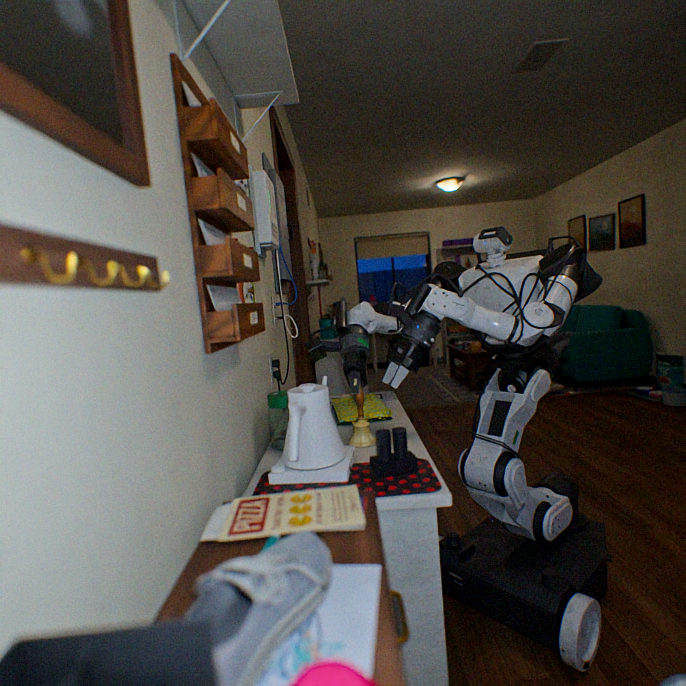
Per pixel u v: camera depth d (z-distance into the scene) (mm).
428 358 7261
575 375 4542
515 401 1488
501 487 1399
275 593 439
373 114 3224
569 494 1744
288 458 929
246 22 999
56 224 441
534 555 1613
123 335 554
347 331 1283
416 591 898
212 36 1039
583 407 4005
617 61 2753
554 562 1563
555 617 1312
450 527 2179
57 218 443
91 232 503
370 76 2666
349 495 763
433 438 3523
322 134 3523
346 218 7059
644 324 4521
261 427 1332
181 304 763
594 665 1332
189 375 771
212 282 915
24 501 367
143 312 615
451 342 7185
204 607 427
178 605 530
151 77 718
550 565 1548
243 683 380
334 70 2559
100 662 311
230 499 950
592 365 4500
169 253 729
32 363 390
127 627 310
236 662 373
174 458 677
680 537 1931
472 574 1520
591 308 5043
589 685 1268
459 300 1191
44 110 403
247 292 1274
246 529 677
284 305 2095
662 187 4253
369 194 5717
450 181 5268
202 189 834
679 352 4221
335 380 3318
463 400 4618
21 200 395
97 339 496
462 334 6930
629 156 4684
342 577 555
